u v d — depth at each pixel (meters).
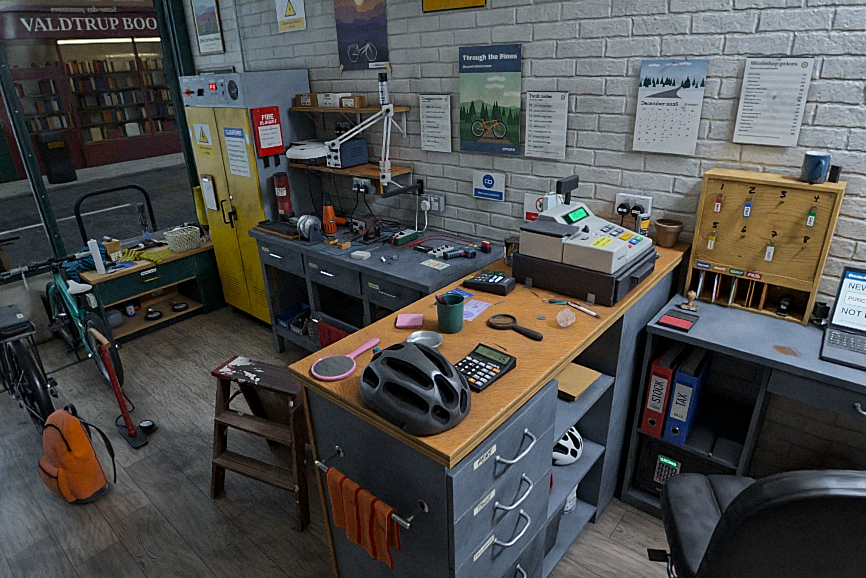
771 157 1.844
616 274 1.589
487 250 2.683
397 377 1.111
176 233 4.022
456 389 1.117
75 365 3.518
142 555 2.089
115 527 2.225
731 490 1.488
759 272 1.874
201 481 2.477
